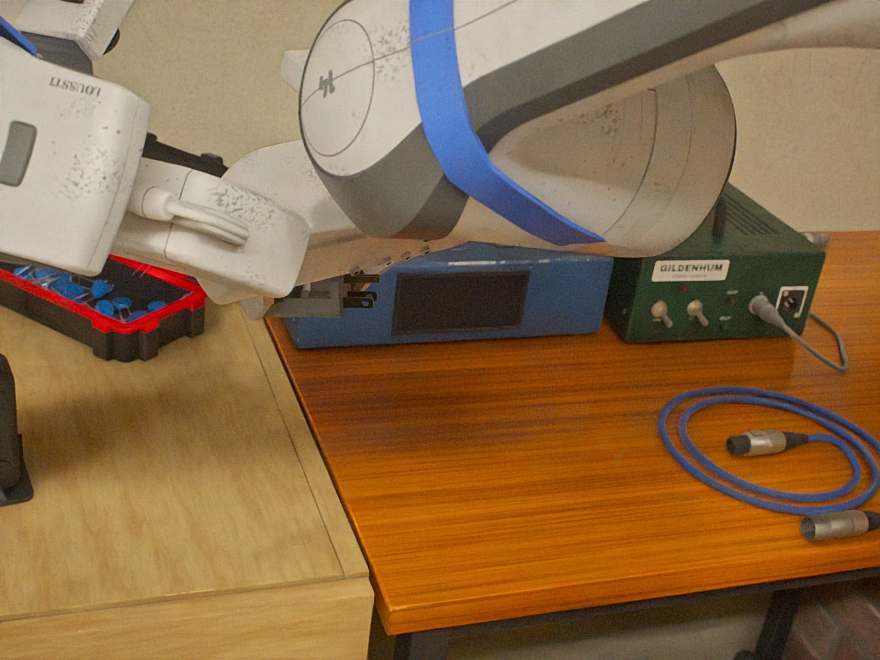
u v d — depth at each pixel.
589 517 0.851
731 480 0.912
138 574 0.737
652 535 0.840
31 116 0.378
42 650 0.689
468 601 0.756
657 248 0.477
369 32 0.394
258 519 0.802
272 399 0.945
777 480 0.927
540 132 0.400
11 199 0.376
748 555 0.832
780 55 1.346
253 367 0.988
